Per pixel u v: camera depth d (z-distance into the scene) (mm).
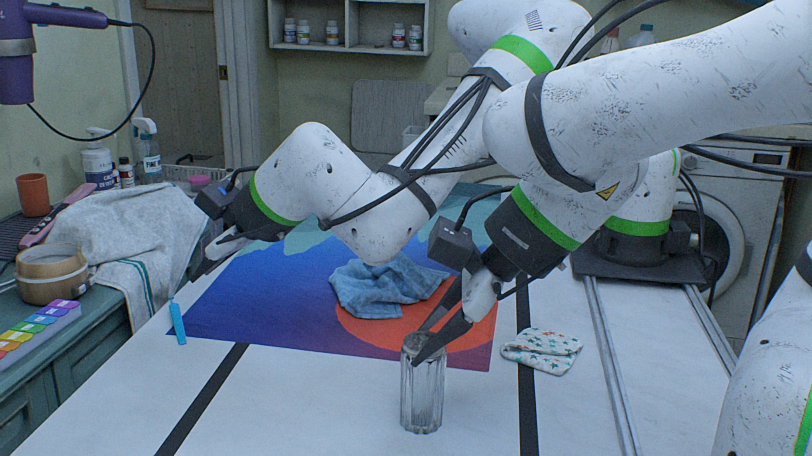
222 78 2791
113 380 1002
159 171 1916
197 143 3666
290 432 903
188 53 3495
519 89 653
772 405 571
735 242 2326
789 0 511
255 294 1270
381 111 3030
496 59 1035
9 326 1067
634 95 573
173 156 3476
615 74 586
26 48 1307
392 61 2984
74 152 1742
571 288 1335
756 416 583
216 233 1733
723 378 1054
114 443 873
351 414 943
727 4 2673
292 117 3158
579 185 681
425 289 1275
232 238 1007
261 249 1467
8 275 1234
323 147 946
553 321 1208
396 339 1133
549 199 751
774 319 688
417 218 988
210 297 1253
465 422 934
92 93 1792
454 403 974
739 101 534
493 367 1064
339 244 1506
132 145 1991
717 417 961
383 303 1228
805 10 494
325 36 2992
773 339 642
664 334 1177
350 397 980
